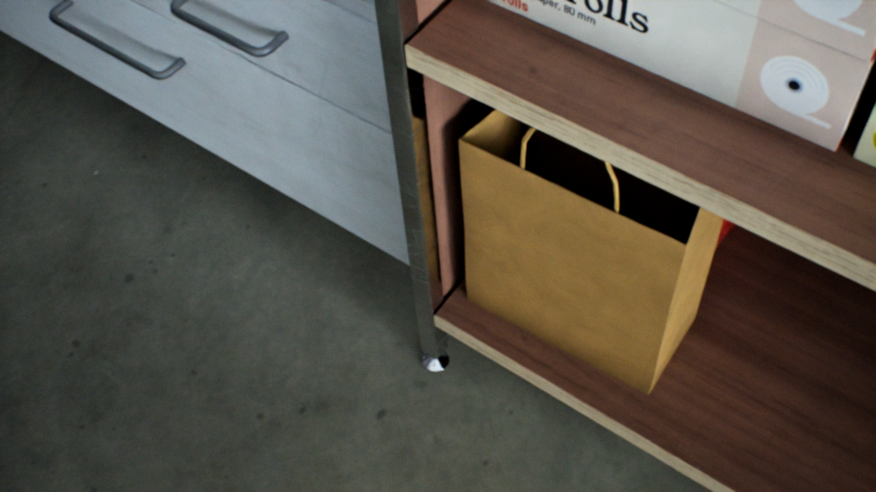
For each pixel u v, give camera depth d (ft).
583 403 3.278
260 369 3.897
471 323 3.482
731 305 3.481
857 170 2.178
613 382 3.319
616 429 3.261
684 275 2.920
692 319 3.411
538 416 3.723
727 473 3.110
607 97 2.344
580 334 3.255
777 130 2.258
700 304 3.489
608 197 3.257
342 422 3.744
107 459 3.694
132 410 3.813
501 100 2.398
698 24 2.196
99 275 4.205
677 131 2.270
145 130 4.705
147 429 3.761
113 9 3.877
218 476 3.634
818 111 2.159
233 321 4.037
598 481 3.559
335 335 3.976
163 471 3.656
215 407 3.805
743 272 3.562
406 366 3.876
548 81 2.384
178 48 3.769
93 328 4.046
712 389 3.288
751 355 3.358
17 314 4.104
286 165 3.909
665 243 2.644
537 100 2.348
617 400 3.279
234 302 4.093
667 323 2.944
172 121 4.299
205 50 3.645
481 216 3.085
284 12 3.134
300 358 3.919
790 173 2.181
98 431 3.765
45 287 4.180
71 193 4.488
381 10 2.428
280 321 4.027
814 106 2.157
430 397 3.791
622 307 2.982
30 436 3.765
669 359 3.352
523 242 3.045
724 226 3.564
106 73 4.374
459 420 3.728
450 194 3.196
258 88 3.599
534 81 2.387
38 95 4.880
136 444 3.726
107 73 4.368
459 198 3.273
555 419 3.713
